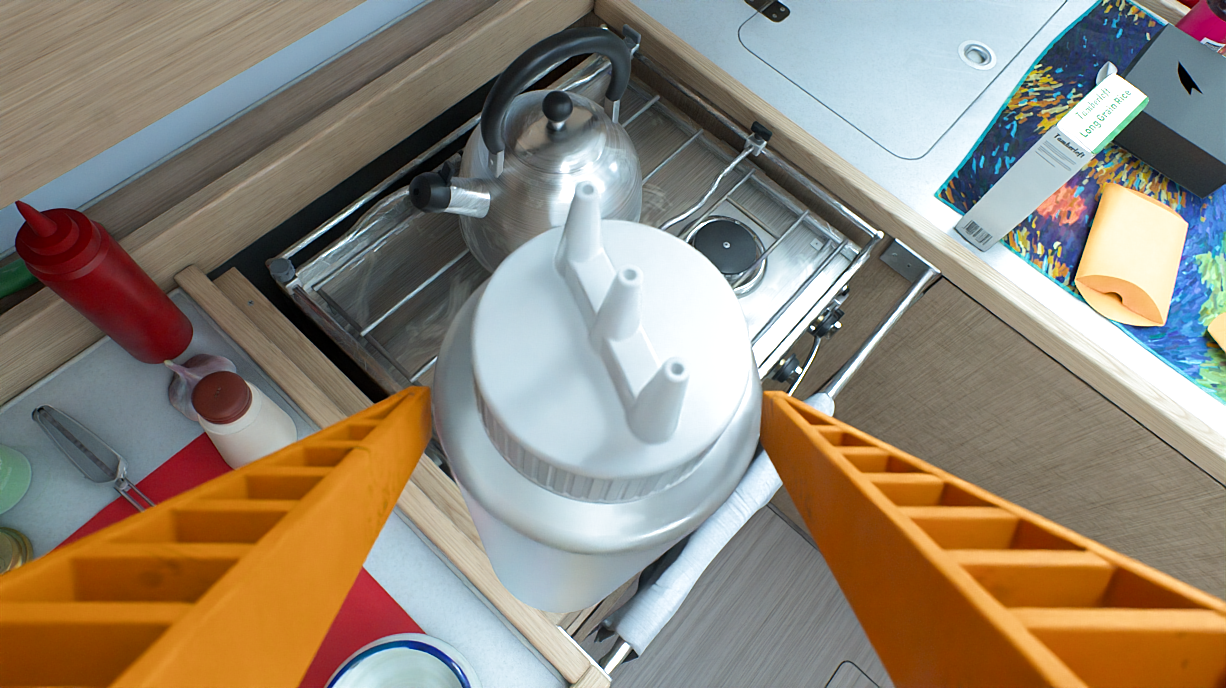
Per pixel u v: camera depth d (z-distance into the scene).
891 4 0.965
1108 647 0.063
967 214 0.787
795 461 0.121
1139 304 0.781
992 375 0.854
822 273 0.826
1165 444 0.751
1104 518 0.885
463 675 0.510
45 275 0.503
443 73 0.765
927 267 0.802
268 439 0.578
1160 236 0.803
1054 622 0.063
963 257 0.775
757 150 0.821
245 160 0.704
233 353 0.655
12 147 0.399
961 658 0.067
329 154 0.713
